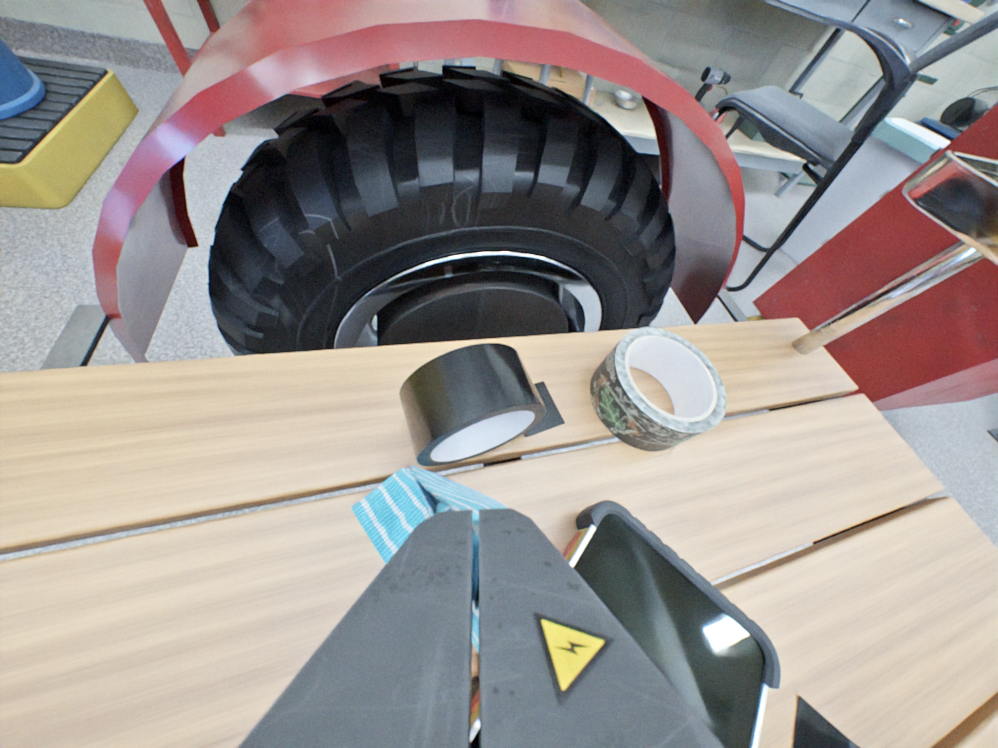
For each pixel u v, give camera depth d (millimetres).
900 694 231
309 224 269
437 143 252
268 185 266
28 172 839
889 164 1334
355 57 176
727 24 1729
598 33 220
